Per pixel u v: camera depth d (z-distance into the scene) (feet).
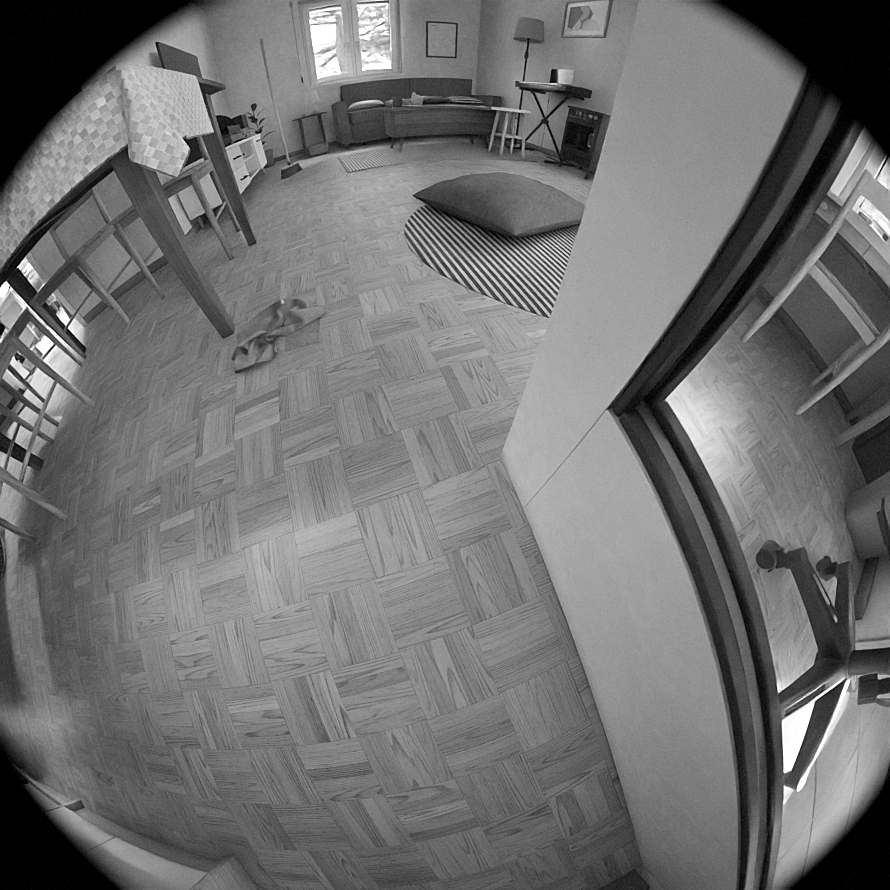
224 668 1.166
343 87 4.957
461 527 1.563
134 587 1.262
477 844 0.821
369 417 1.816
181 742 0.891
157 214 0.917
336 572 1.444
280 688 1.167
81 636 0.988
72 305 2.271
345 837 0.797
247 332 2.126
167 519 1.484
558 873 0.671
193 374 1.995
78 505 1.432
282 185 4.632
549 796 0.957
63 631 0.939
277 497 1.591
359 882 0.625
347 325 2.165
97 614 1.109
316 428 1.779
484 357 2.038
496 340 2.114
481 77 5.809
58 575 1.129
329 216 3.260
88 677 0.862
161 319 2.429
